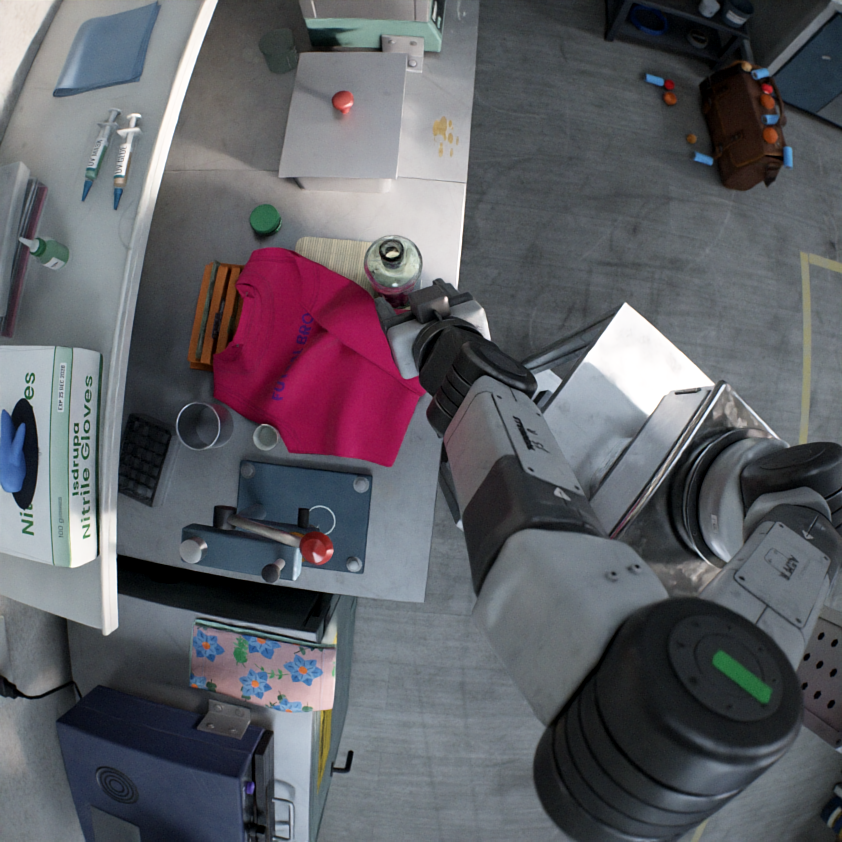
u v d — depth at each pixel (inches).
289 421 34.08
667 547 23.77
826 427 68.05
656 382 33.46
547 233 68.97
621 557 10.57
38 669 28.93
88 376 20.27
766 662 7.59
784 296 68.70
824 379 68.29
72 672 31.47
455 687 67.05
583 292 68.71
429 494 34.24
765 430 23.93
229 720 30.66
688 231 69.00
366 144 31.07
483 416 15.48
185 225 34.84
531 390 18.24
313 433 34.26
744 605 9.71
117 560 38.78
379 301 25.97
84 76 21.65
